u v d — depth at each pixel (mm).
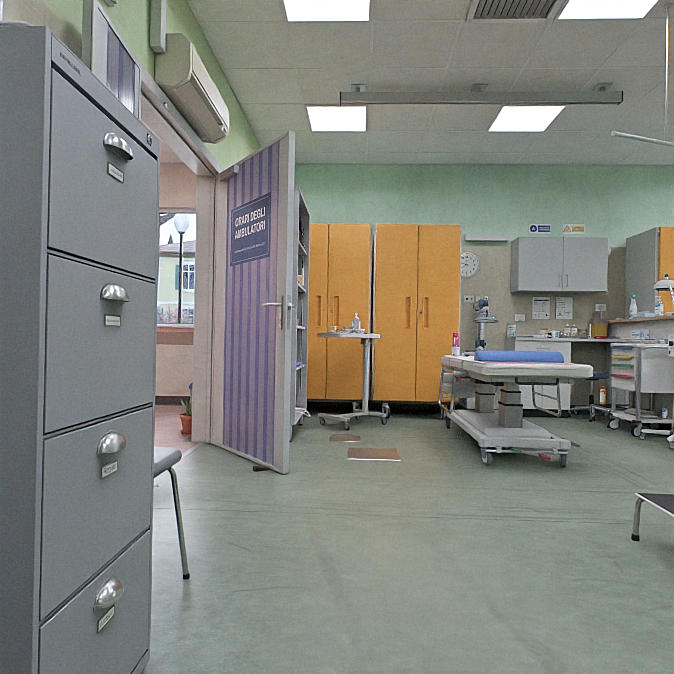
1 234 809
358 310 5461
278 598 1616
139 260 1164
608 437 4558
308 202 6228
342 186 6212
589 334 5943
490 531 2226
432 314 5428
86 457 950
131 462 1141
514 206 6122
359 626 1466
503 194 6128
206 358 4008
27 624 803
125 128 1091
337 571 1813
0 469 806
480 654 1344
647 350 4578
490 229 6132
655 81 4156
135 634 1178
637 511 2148
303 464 3364
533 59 3868
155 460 1546
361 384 5455
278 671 1260
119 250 1066
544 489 2886
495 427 3690
